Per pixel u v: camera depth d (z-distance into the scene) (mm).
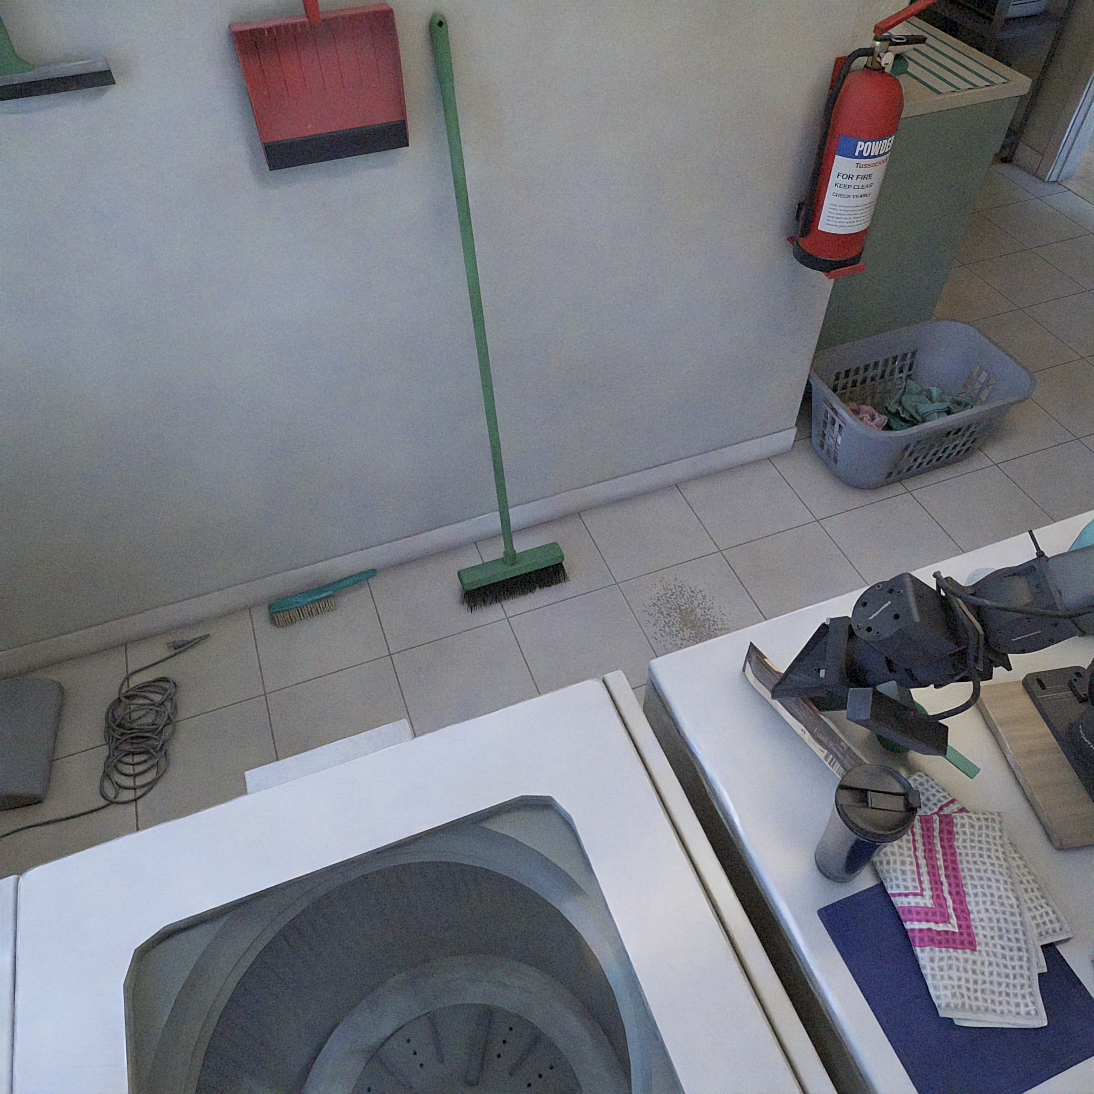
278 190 1496
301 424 1869
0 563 1843
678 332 2079
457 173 1530
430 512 2214
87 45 1250
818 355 2435
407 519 2201
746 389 2318
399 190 1574
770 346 2232
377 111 1438
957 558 1112
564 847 881
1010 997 769
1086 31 3289
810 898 834
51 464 1717
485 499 2254
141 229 1460
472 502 2244
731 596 2216
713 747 940
